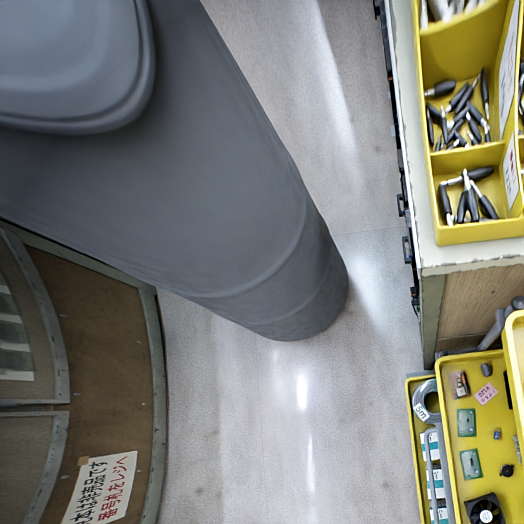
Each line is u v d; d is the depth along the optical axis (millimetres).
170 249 552
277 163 608
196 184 501
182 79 483
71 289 1003
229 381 1135
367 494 1088
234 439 1110
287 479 1094
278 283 745
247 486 1091
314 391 1130
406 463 1100
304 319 967
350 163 1234
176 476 1097
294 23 1272
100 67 433
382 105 1257
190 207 512
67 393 921
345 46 1271
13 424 874
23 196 510
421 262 364
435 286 419
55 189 492
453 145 369
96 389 976
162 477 1080
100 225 524
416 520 1078
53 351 925
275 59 1263
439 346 832
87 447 952
